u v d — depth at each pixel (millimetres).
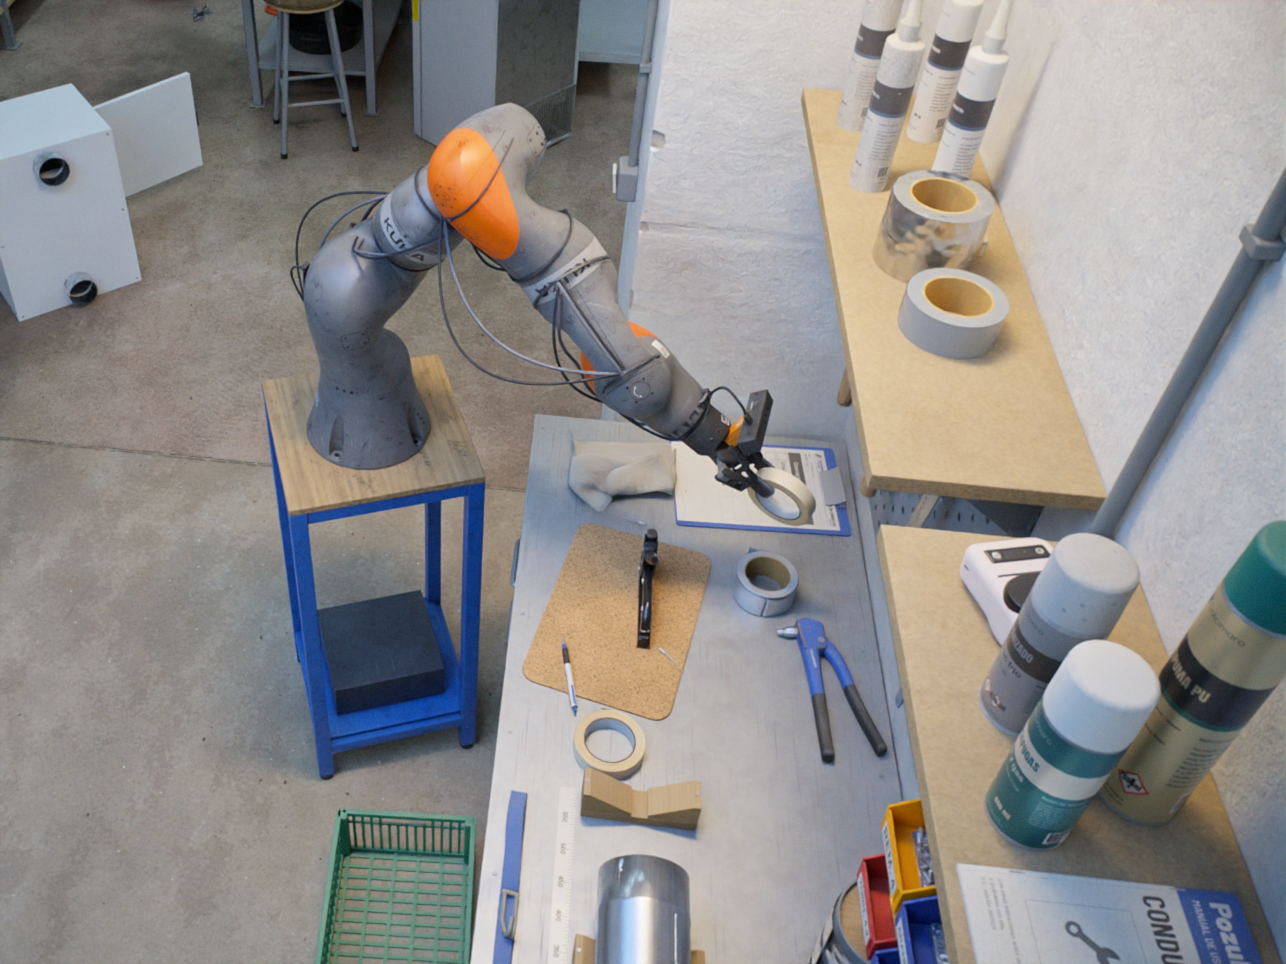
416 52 4781
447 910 2613
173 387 3866
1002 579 1106
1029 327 1457
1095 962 891
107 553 3350
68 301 4171
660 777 1852
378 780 2842
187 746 2904
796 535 2221
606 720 1903
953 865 951
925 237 1469
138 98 4304
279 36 4816
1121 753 872
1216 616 847
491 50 4445
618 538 2206
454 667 2901
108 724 2947
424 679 2787
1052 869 950
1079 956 895
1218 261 1082
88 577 3287
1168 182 1188
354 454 2278
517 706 1944
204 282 4283
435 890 2641
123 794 2809
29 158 3789
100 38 5695
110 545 3372
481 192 1721
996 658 1038
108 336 4054
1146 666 858
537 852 1761
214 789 2821
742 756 1881
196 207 4638
